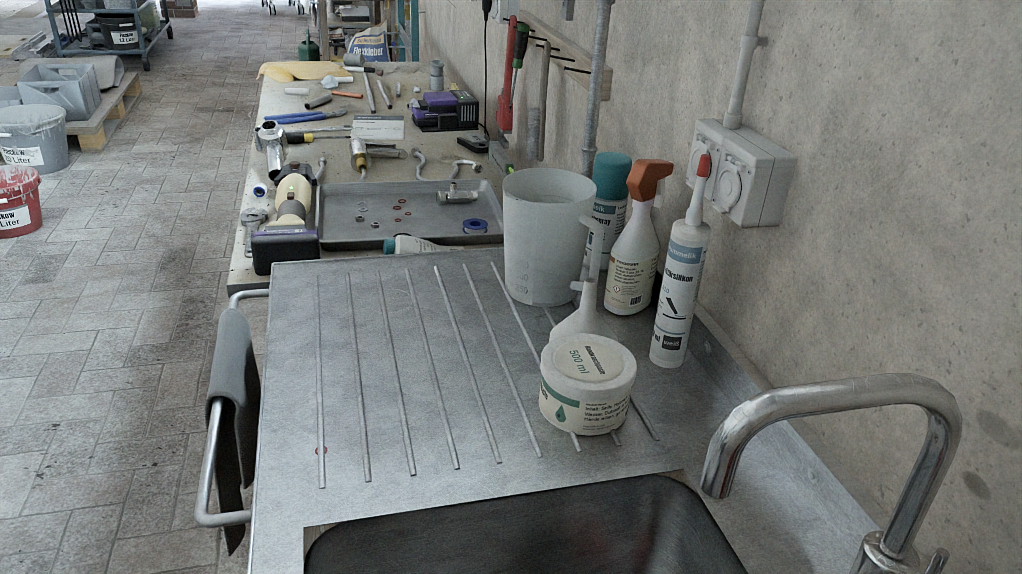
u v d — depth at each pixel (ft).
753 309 3.061
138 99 15.828
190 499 6.133
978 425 2.011
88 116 12.993
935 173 2.085
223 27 22.858
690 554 2.692
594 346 3.012
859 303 2.433
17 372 7.476
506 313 3.649
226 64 18.863
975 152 1.951
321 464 2.647
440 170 5.954
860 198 2.389
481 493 2.588
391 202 5.307
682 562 2.749
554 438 2.860
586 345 3.015
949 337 2.083
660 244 3.887
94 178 11.941
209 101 15.977
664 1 3.620
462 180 5.541
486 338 3.445
